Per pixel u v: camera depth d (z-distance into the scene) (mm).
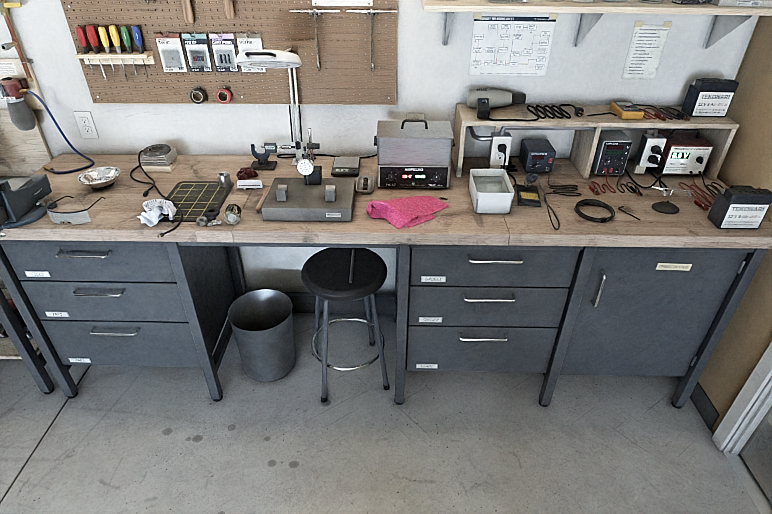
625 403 2160
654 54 1875
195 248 1967
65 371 2112
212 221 1667
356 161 2024
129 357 2053
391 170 1827
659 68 1905
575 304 1817
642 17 1804
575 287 1772
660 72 1913
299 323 2579
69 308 1905
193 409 2133
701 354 1956
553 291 1812
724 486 1844
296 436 2024
